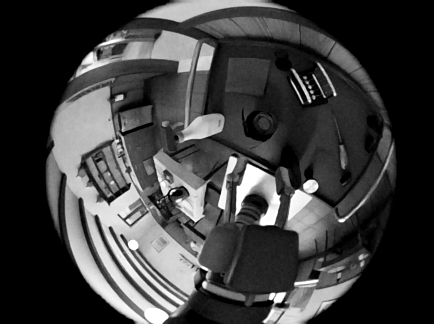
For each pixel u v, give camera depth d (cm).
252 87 30.6
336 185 28.0
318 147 28.5
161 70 102.5
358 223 43.4
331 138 23.9
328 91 16.7
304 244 148.6
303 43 9.6
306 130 28.9
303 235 142.0
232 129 45.3
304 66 16.9
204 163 193.9
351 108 13.0
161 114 198.9
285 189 8.9
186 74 122.0
